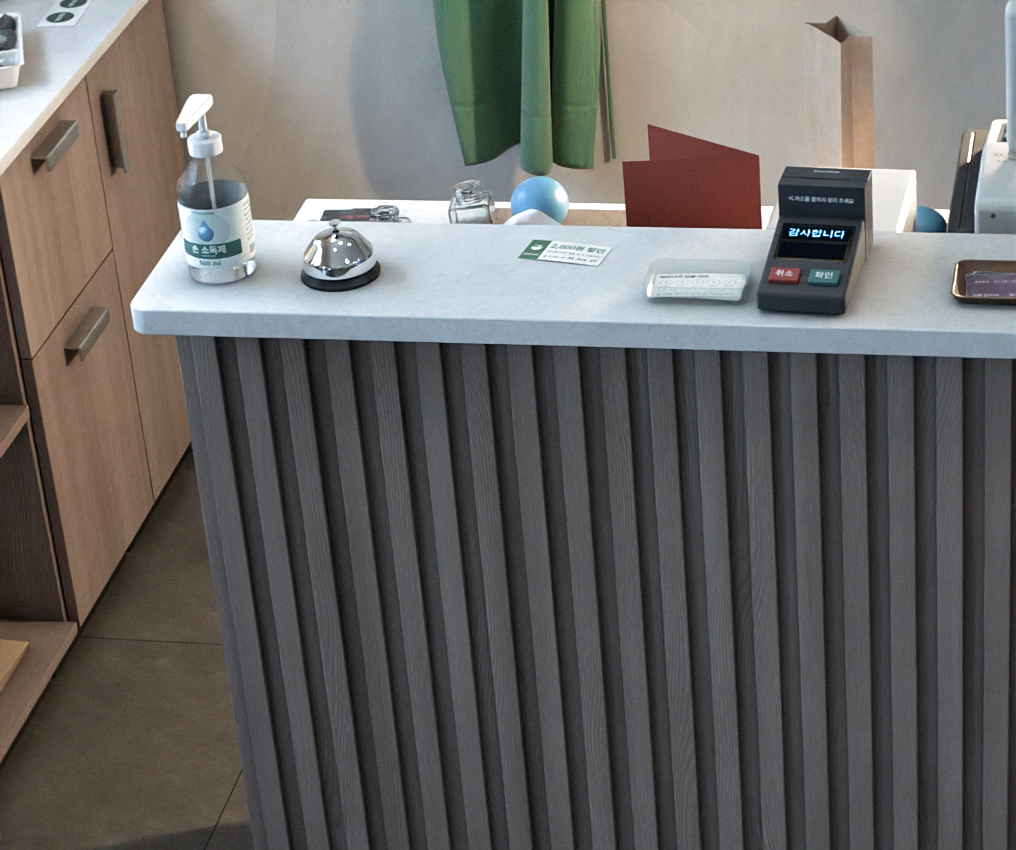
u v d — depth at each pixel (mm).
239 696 3317
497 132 4466
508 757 3267
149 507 4525
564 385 3003
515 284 2939
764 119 4415
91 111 4215
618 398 2997
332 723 3294
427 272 2979
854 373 2925
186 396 3121
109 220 4304
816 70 3263
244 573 3212
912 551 3019
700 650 3153
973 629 3066
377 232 3074
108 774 4088
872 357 2925
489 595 3158
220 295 2970
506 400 3041
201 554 4596
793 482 3020
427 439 3072
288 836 3397
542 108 4338
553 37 4344
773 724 3168
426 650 3214
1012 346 2772
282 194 4655
